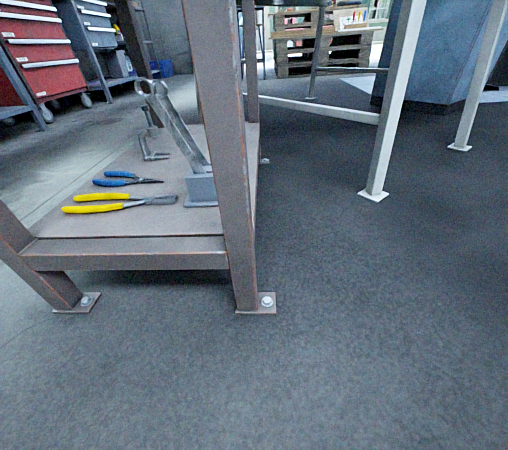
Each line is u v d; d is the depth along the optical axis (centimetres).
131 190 51.8
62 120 196.0
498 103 150.6
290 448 30.0
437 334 39.9
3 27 152.9
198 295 49.3
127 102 245.7
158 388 36.2
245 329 42.8
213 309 46.4
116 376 38.0
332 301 46.1
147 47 441.2
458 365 36.1
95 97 290.0
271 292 48.0
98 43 228.3
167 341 42.0
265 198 78.0
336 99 191.3
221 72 20.5
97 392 36.4
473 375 34.9
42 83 178.9
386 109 61.4
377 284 48.6
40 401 35.9
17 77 152.5
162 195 47.4
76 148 133.7
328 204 72.8
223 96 21.7
